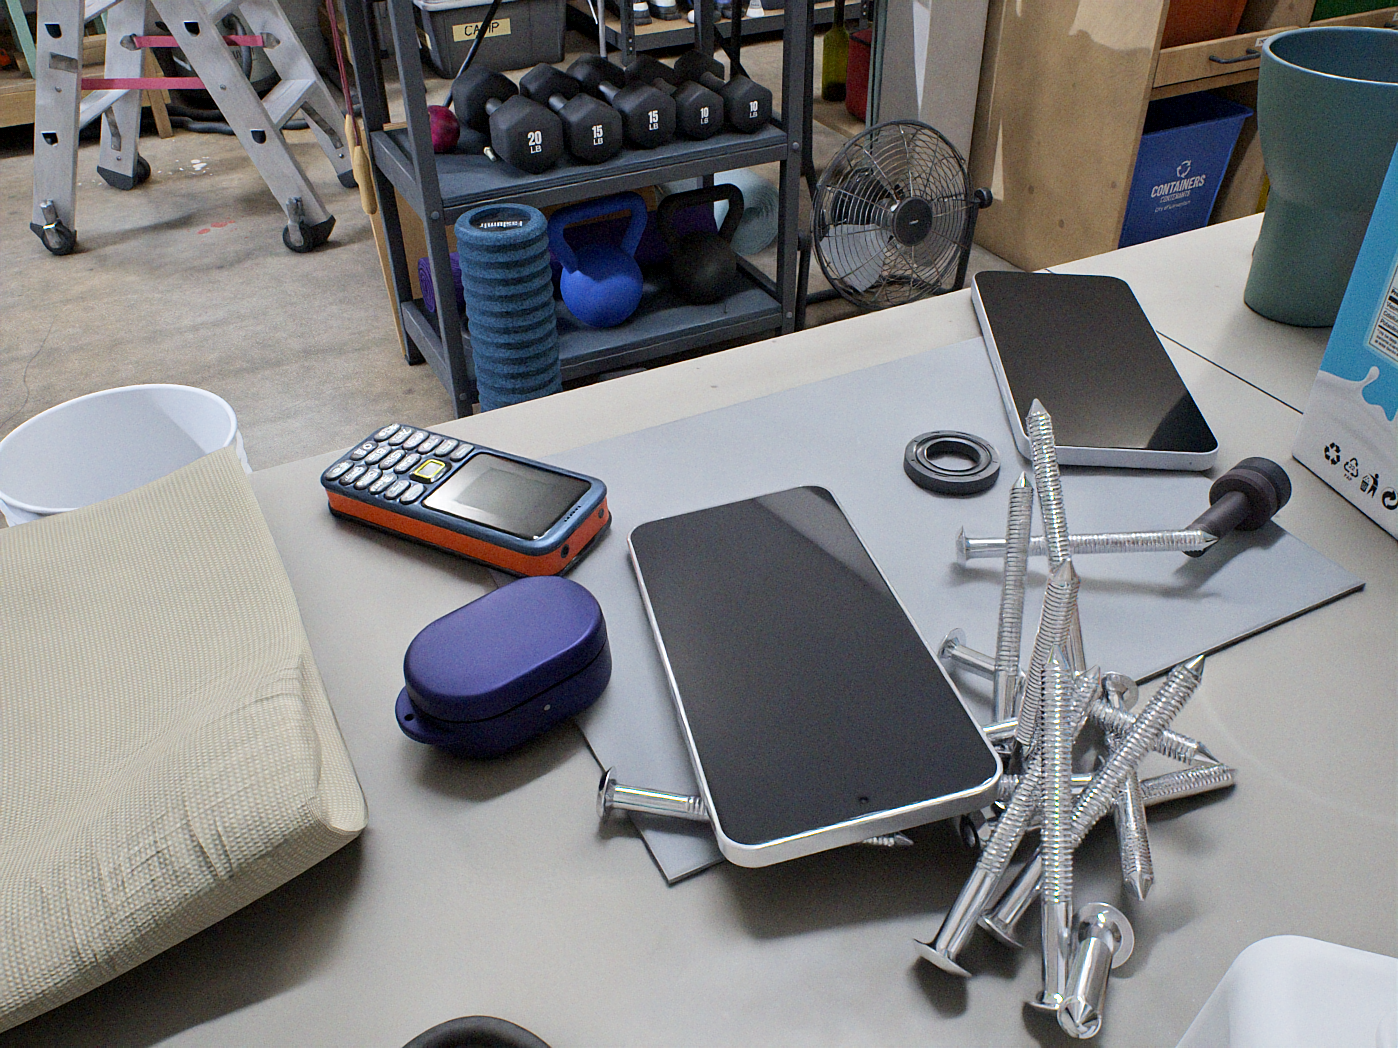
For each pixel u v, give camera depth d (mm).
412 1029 284
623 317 2254
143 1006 290
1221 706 366
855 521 442
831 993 290
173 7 2589
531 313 1925
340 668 386
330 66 4056
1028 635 390
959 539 409
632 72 2215
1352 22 2441
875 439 487
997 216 2776
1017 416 479
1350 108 488
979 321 566
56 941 273
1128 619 396
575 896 314
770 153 2139
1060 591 288
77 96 2718
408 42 1754
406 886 317
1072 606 292
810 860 322
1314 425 460
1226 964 295
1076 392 496
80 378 2407
